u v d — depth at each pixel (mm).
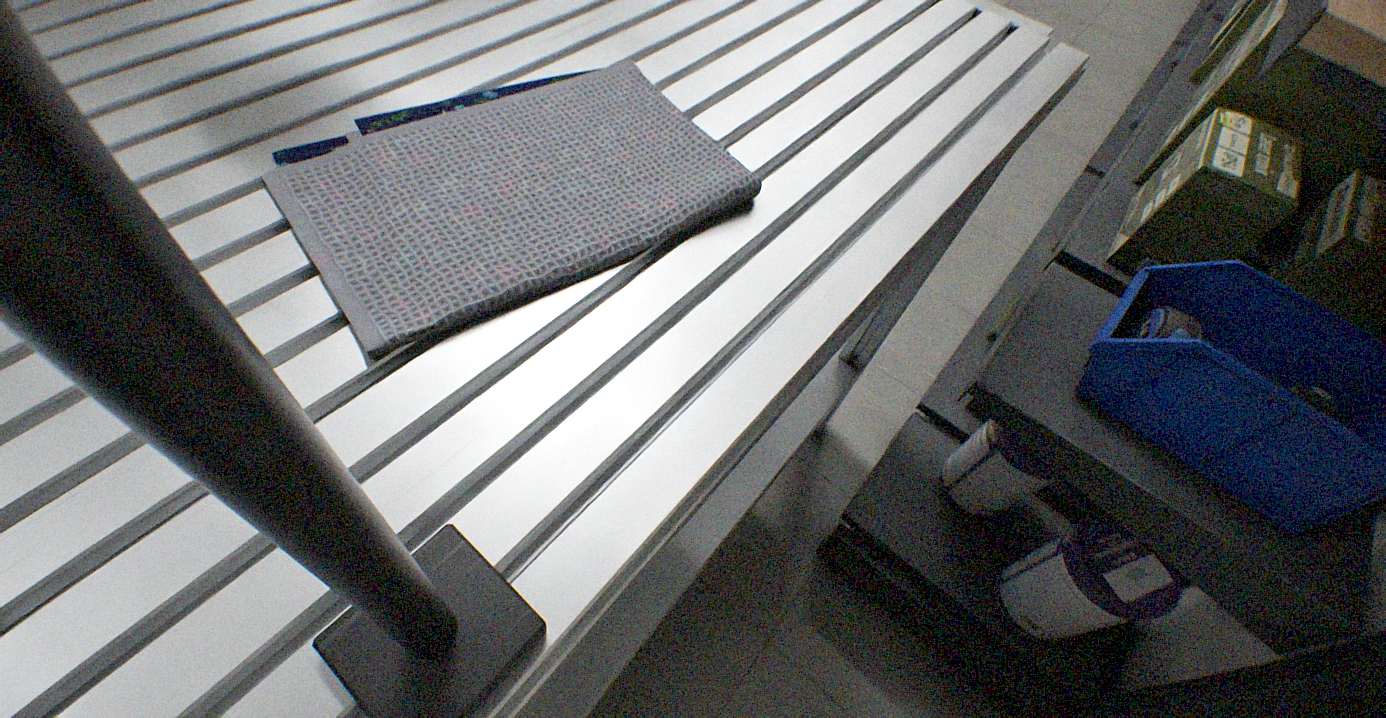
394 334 307
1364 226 630
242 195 372
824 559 1024
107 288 65
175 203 354
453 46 484
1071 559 760
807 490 1110
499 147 401
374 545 141
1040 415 624
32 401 276
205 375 80
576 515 286
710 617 962
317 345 310
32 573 237
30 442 266
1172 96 1057
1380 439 547
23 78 52
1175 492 590
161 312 71
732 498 833
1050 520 990
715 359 338
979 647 884
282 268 336
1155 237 729
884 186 445
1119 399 617
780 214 413
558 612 250
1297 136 746
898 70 560
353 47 466
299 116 413
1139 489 592
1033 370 659
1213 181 664
